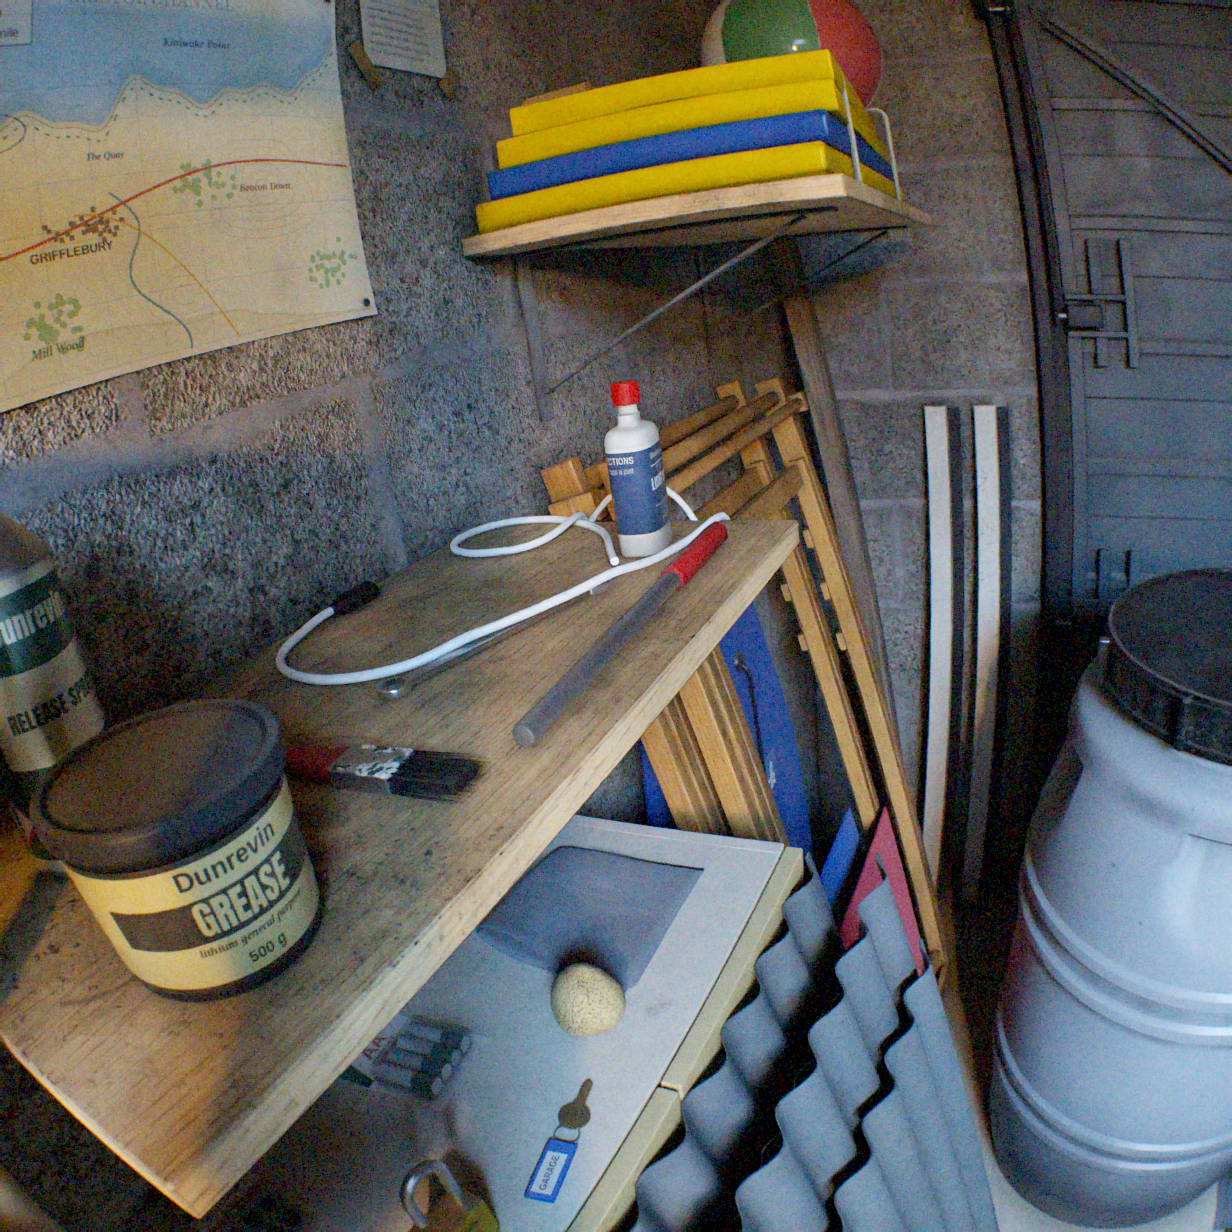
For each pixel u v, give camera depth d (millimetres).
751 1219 455
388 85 655
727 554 625
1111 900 793
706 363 1324
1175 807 726
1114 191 1313
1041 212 1372
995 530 1595
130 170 441
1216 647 800
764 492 1187
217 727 289
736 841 807
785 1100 526
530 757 392
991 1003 1502
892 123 1433
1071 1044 863
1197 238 1265
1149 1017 749
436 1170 395
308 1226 429
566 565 657
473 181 776
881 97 1420
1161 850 737
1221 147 1137
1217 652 789
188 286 500
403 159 683
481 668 497
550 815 359
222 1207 437
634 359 1101
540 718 406
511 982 664
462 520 791
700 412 1214
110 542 468
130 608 483
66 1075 210
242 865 248
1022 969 994
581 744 397
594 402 1007
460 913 302
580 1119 515
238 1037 235
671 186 673
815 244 1599
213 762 263
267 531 588
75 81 386
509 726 424
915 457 1673
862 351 1641
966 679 1787
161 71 444
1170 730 754
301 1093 224
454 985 666
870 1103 620
